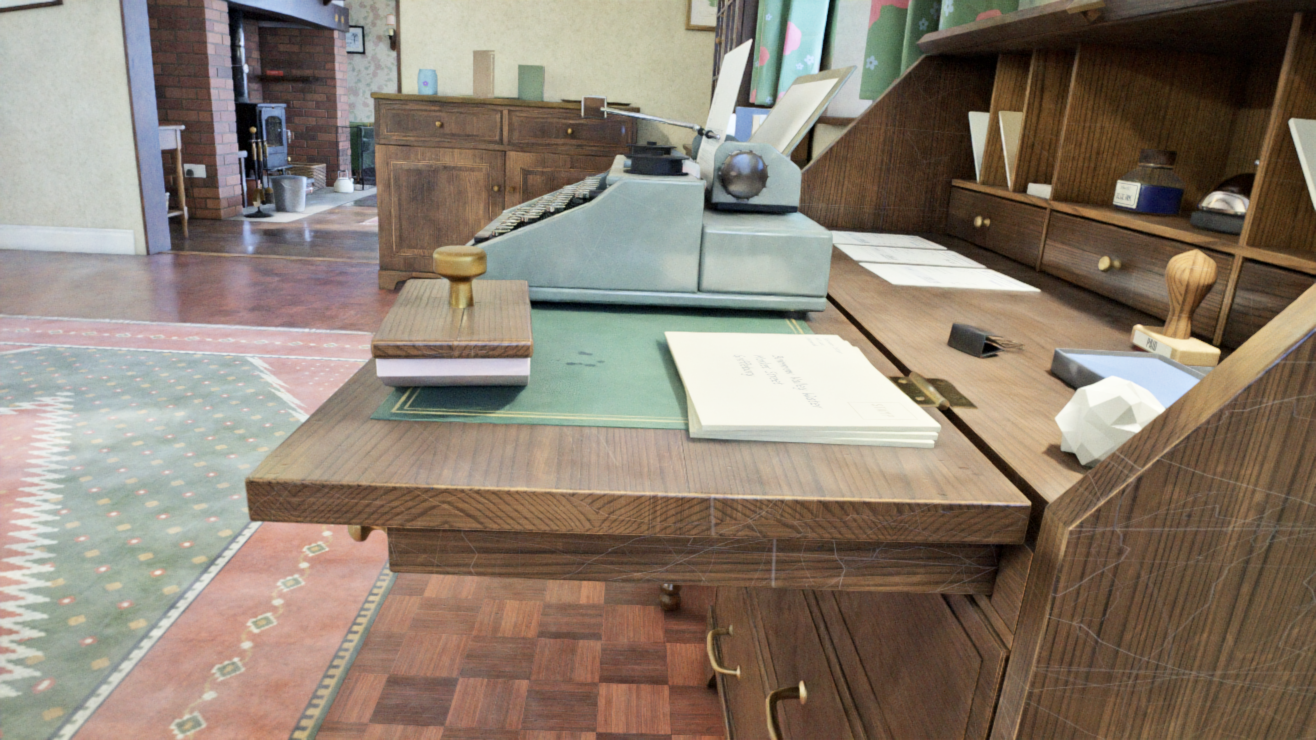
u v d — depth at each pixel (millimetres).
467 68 4245
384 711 1255
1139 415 354
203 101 5576
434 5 4147
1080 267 813
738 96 3003
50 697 1217
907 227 1174
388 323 397
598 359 491
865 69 1514
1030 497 348
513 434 375
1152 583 319
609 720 1269
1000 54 1013
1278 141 567
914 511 331
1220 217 661
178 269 4177
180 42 5459
